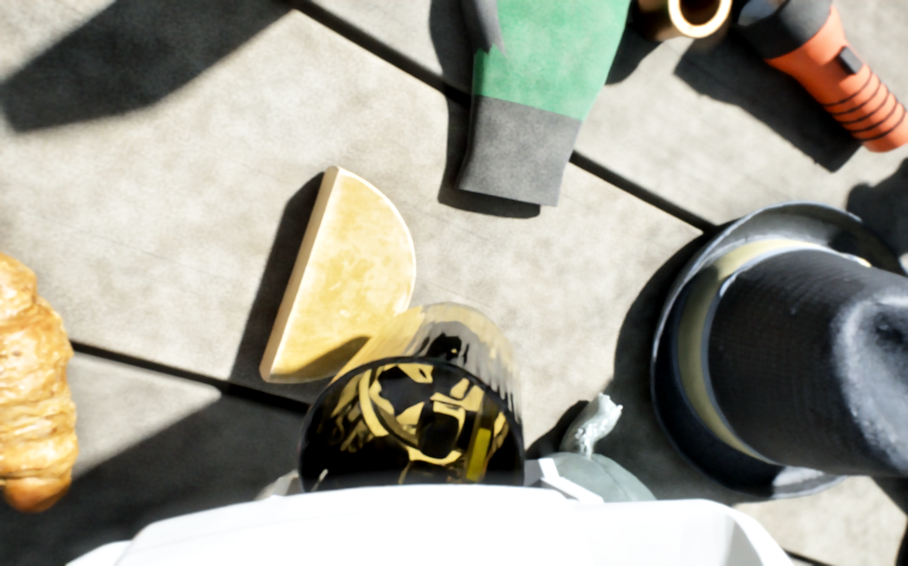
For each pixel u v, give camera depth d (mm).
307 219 412
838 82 497
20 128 354
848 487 636
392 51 414
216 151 387
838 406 446
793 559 638
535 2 409
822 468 509
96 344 384
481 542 90
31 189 360
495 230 461
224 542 93
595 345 510
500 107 422
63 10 351
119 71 364
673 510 212
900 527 669
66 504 395
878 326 451
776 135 531
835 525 639
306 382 432
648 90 482
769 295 480
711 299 507
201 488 420
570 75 427
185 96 376
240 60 383
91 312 380
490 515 94
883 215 587
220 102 383
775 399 476
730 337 493
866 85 502
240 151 391
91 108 362
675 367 535
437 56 422
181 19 369
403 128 423
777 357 466
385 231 401
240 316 409
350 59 404
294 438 436
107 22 358
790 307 465
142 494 409
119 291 383
